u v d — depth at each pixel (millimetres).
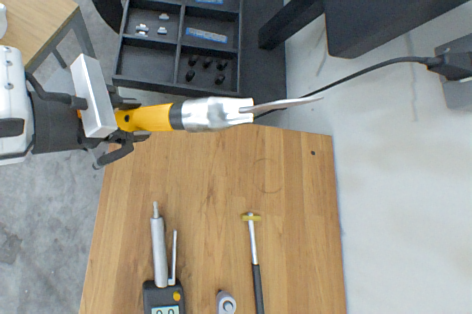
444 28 324
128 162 449
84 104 188
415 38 358
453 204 289
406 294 323
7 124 150
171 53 606
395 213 350
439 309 288
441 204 300
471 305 263
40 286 1159
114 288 392
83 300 386
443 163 304
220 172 448
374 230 376
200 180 443
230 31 629
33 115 199
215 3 653
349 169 436
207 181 443
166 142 462
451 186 293
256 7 652
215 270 403
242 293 395
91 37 1550
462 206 281
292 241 419
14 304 1136
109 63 1502
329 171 454
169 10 629
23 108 142
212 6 601
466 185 280
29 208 1255
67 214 1252
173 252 385
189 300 390
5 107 135
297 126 597
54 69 1481
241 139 467
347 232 421
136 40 580
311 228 425
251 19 641
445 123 308
